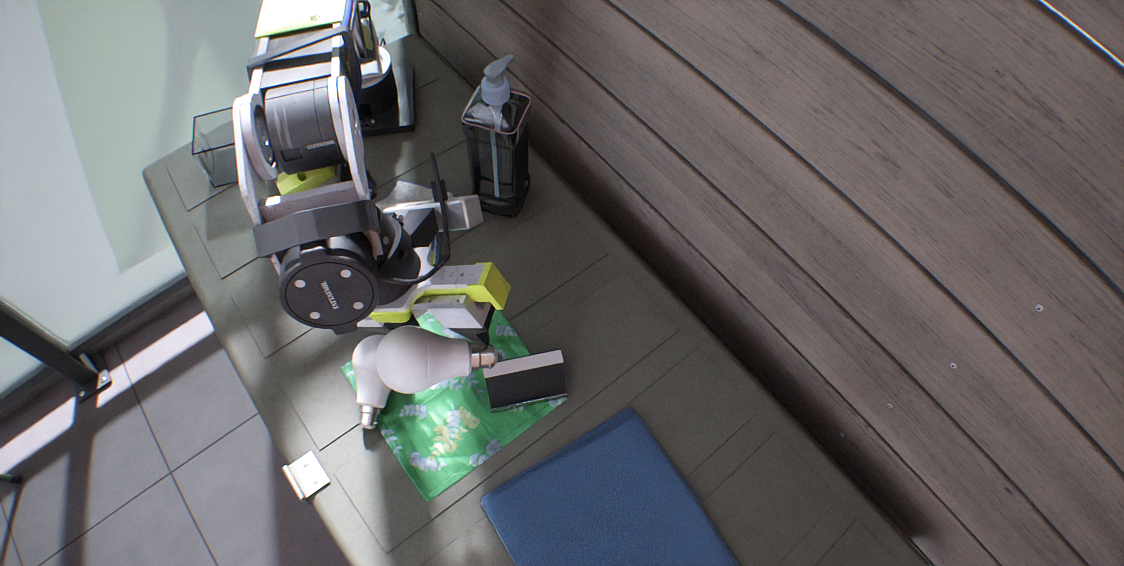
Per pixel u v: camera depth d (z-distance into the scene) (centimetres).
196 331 124.7
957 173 43.8
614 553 62.4
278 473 112.7
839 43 45.9
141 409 114.8
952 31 37.8
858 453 75.8
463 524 62.7
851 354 66.5
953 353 53.9
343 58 38.8
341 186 35.1
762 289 73.5
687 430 70.2
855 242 56.9
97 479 106.4
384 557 60.1
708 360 74.8
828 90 49.5
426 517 62.5
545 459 66.8
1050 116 35.4
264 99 36.4
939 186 45.8
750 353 84.0
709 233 75.9
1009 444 53.6
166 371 119.5
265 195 35.6
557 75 83.1
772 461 69.3
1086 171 35.2
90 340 109.1
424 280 43.5
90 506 103.7
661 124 71.0
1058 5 31.0
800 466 69.3
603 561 61.9
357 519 61.7
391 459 65.1
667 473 66.9
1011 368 49.1
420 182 83.7
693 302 88.9
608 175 87.8
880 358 62.9
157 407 115.5
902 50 41.8
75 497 103.9
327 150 34.8
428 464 65.2
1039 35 33.1
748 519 65.8
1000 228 43.2
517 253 79.5
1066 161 36.1
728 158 65.0
